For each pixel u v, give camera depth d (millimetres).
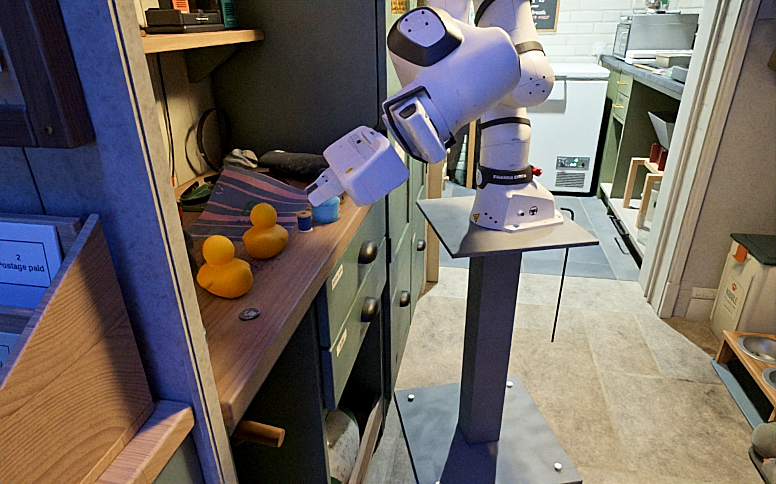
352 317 928
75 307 310
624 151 2916
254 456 925
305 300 651
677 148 1978
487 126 1084
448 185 3709
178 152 1053
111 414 349
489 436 1458
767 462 1320
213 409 431
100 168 328
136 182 327
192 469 430
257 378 518
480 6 961
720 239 1888
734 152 1747
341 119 1138
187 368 395
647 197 2535
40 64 279
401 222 1488
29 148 333
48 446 297
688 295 2012
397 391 1677
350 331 920
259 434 722
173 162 1023
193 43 825
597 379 1724
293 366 804
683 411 1576
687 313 2024
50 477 300
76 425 318
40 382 288
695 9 2987
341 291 836
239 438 730
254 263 722
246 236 731
